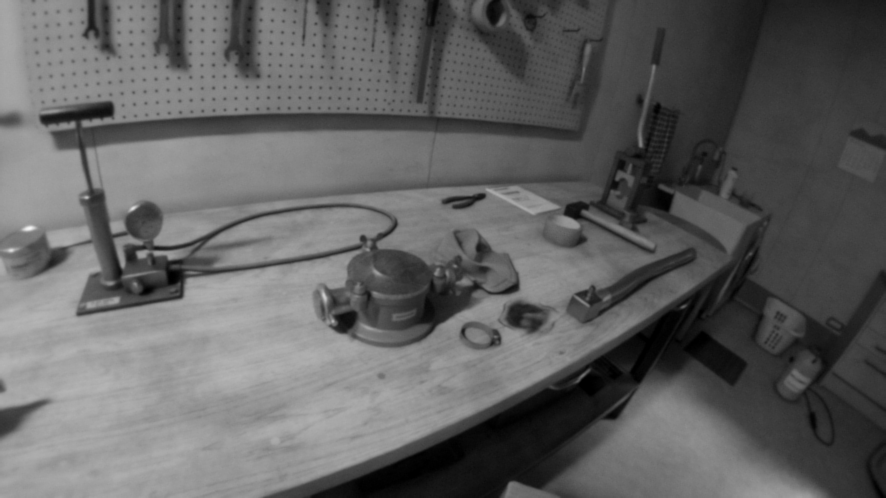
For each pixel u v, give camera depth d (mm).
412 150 1111
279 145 879
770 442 1411
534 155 1420
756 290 2623
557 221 999
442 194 1134
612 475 1266
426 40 907
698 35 1710
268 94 780
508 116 1220
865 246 1823
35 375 313
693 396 1703
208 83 689
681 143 2159
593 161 1665
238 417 371
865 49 1561
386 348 524
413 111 1020
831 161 1969
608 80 1453
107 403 326
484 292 696
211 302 531
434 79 1003
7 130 469
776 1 2009
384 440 389
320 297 496
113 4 491
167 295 507
